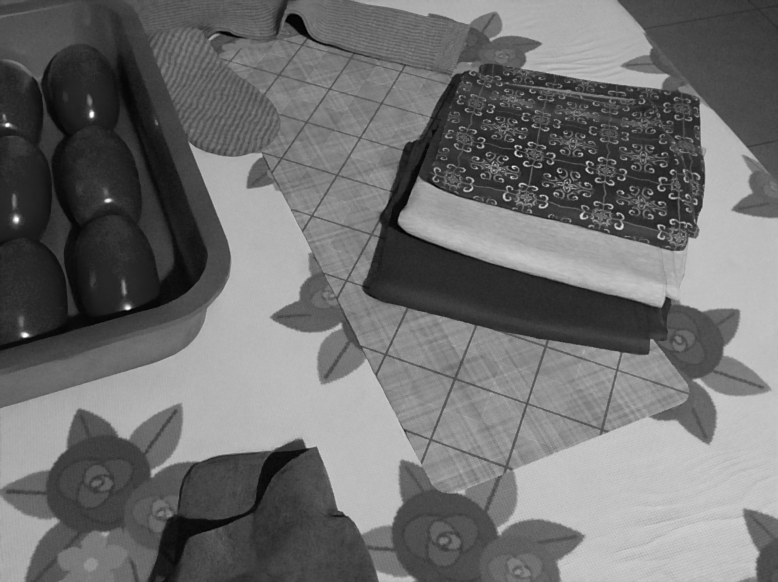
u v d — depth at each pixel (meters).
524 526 0.437
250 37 0.690
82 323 0.504
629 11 2.089
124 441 0.461
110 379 0.486
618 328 0.502
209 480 0.443
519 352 0.504
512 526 0.437
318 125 0.628
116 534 0.428
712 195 0.593
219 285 0.456
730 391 0.493
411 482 0.451
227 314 0.518
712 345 0.513
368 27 0.702
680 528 0.438
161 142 0.540
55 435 0.462
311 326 0.514
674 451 0.467
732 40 2.024
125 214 0.526
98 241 0.488
